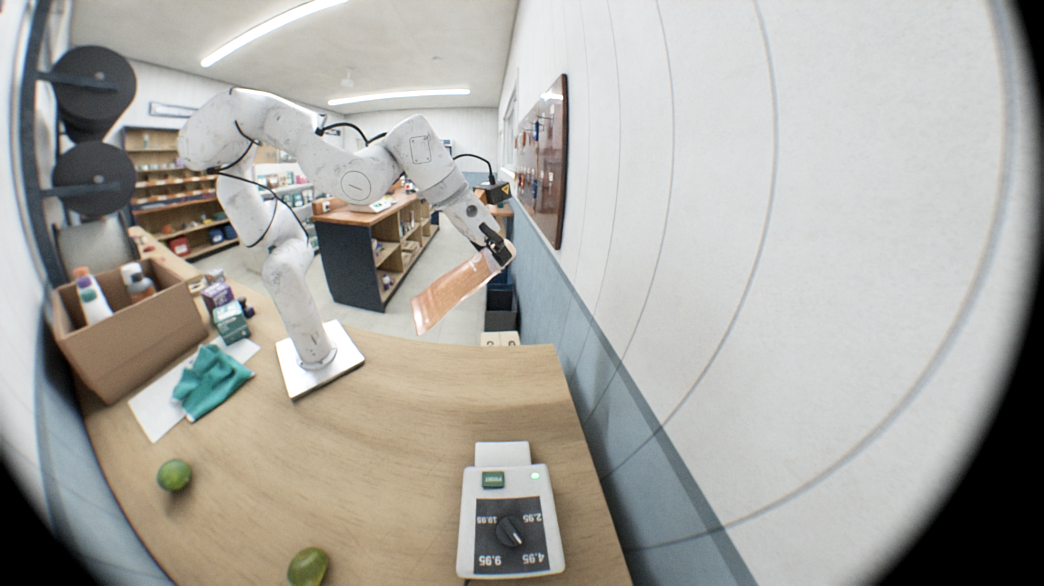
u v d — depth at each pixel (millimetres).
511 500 97
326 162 221
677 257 200
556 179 680
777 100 76
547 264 803
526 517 75
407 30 1900
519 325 1323
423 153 284
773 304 70
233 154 224
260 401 172
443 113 5636
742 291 103
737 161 124
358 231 1475
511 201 2205
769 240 87
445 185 307
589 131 478
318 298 1554
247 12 887
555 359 431
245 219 249
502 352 467
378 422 235
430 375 379
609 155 390
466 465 179
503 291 1495
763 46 76
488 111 5627
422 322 337
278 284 275
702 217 168
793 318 50
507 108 3032
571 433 228
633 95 296
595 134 448
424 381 359
